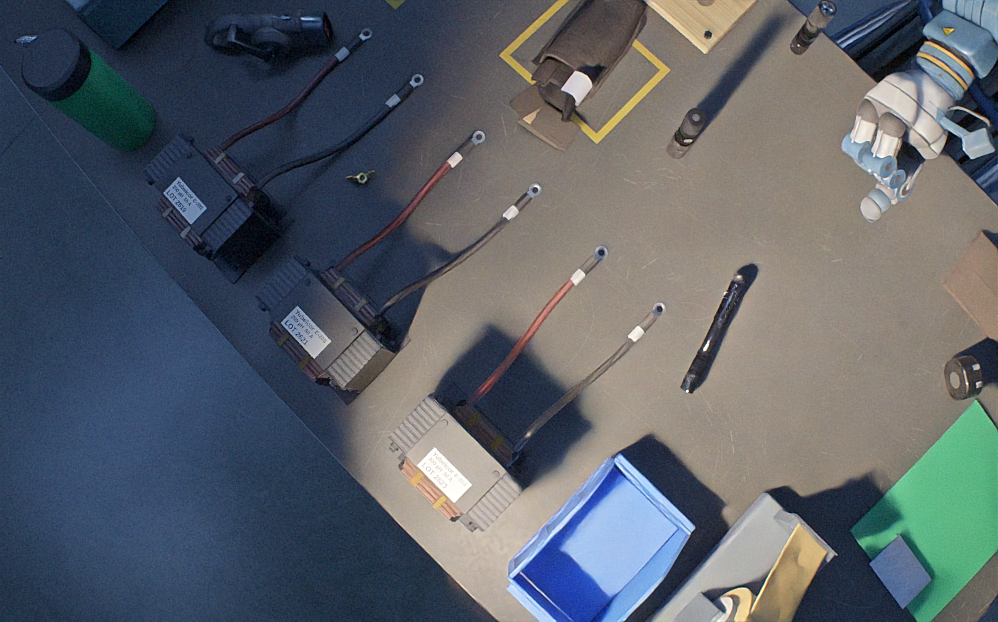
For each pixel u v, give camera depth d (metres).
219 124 0.835
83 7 0.741
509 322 0.801
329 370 0.697
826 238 0.812
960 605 0.751
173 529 1.545
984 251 0.802
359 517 1.549
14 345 1.604
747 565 0.741
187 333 1.606
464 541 0.769
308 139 0.831
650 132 0.830
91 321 1.611
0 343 1.605
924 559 0.757
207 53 0.849
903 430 0.781
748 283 0.805
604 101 0.836
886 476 0.774
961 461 0.772
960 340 0.795
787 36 0.847
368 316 0.723
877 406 0.785
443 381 0.792
